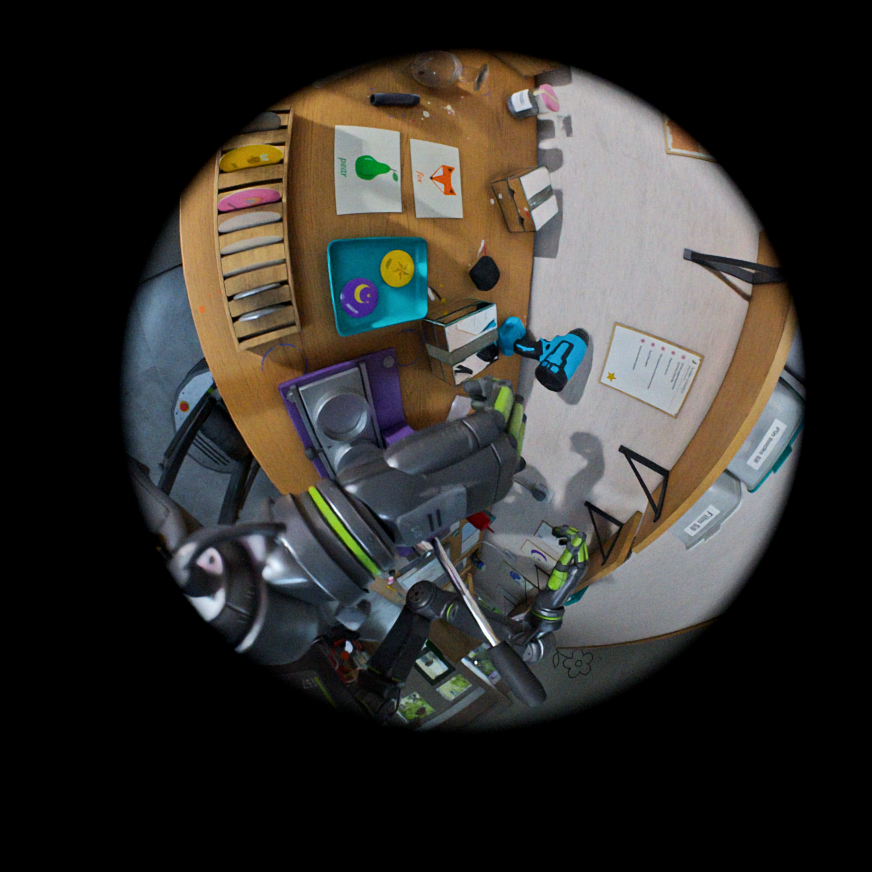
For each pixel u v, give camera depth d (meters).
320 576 0.061
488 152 0.297
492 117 0.252
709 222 0.196
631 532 0.460
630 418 0.485
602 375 0.510
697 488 0.237
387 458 0.106
